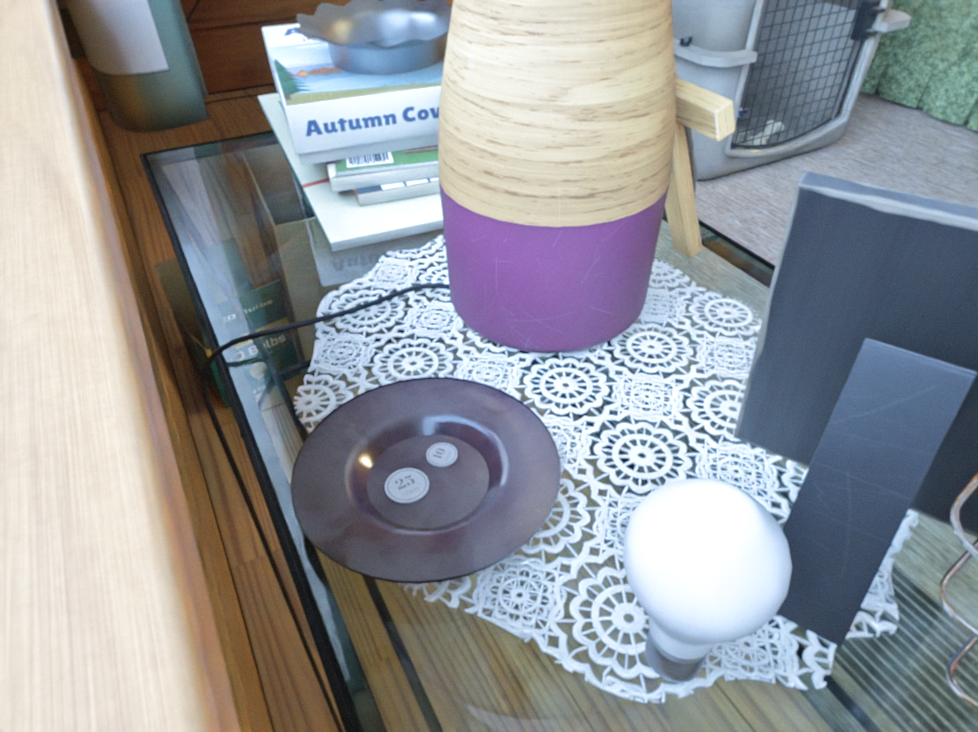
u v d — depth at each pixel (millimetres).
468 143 402
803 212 290
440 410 419
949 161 1701
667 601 243
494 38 366
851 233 285
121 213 1292
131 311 166
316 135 626
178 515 117
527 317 454
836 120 1697
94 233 177
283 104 635
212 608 547
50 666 90
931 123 1883
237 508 927
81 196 192
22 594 98
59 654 91
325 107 614
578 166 386
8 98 251
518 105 374
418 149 663
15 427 123
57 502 110
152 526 107
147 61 844
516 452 391
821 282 309
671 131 417
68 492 112
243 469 979
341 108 619
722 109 428
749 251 585
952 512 169
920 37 1888
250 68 2176
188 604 99
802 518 315
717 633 242
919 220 266
